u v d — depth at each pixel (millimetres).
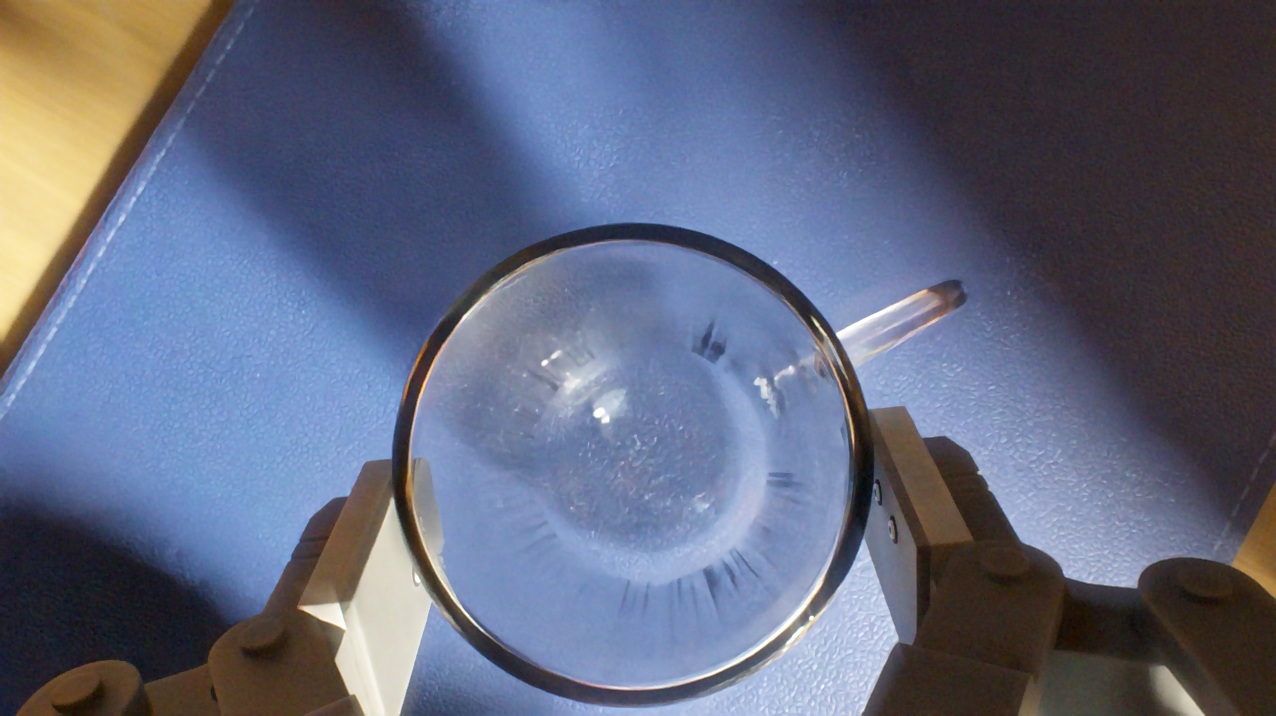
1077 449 206
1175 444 205
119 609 213
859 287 211
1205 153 210
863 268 212
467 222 217
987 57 215
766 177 215
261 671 111
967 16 216
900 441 141
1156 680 106
